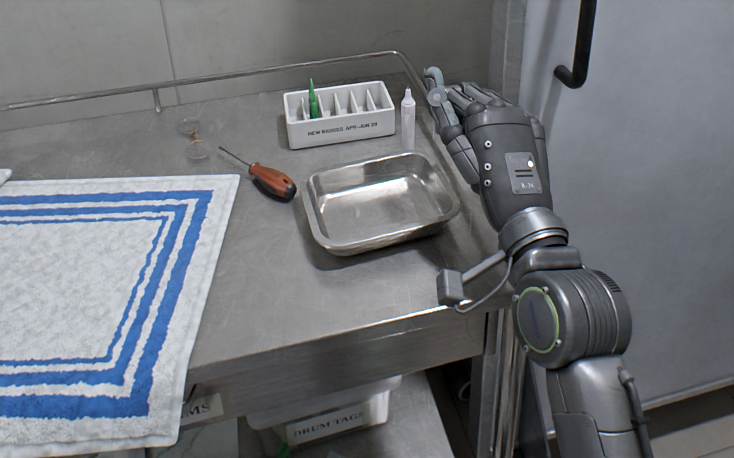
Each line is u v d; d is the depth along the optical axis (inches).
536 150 24.05
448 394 54.15
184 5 38.12
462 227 27.55
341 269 25.55
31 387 20.97
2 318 23.60
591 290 19.71
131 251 26.55
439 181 28.53
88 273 25.50
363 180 29.93
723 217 40.60
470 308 19.94
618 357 19.31
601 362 18.85
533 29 30.93
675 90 35.01
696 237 40.72
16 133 35.15
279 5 39.68
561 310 18.90
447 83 45.33
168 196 29.71
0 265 26.01
